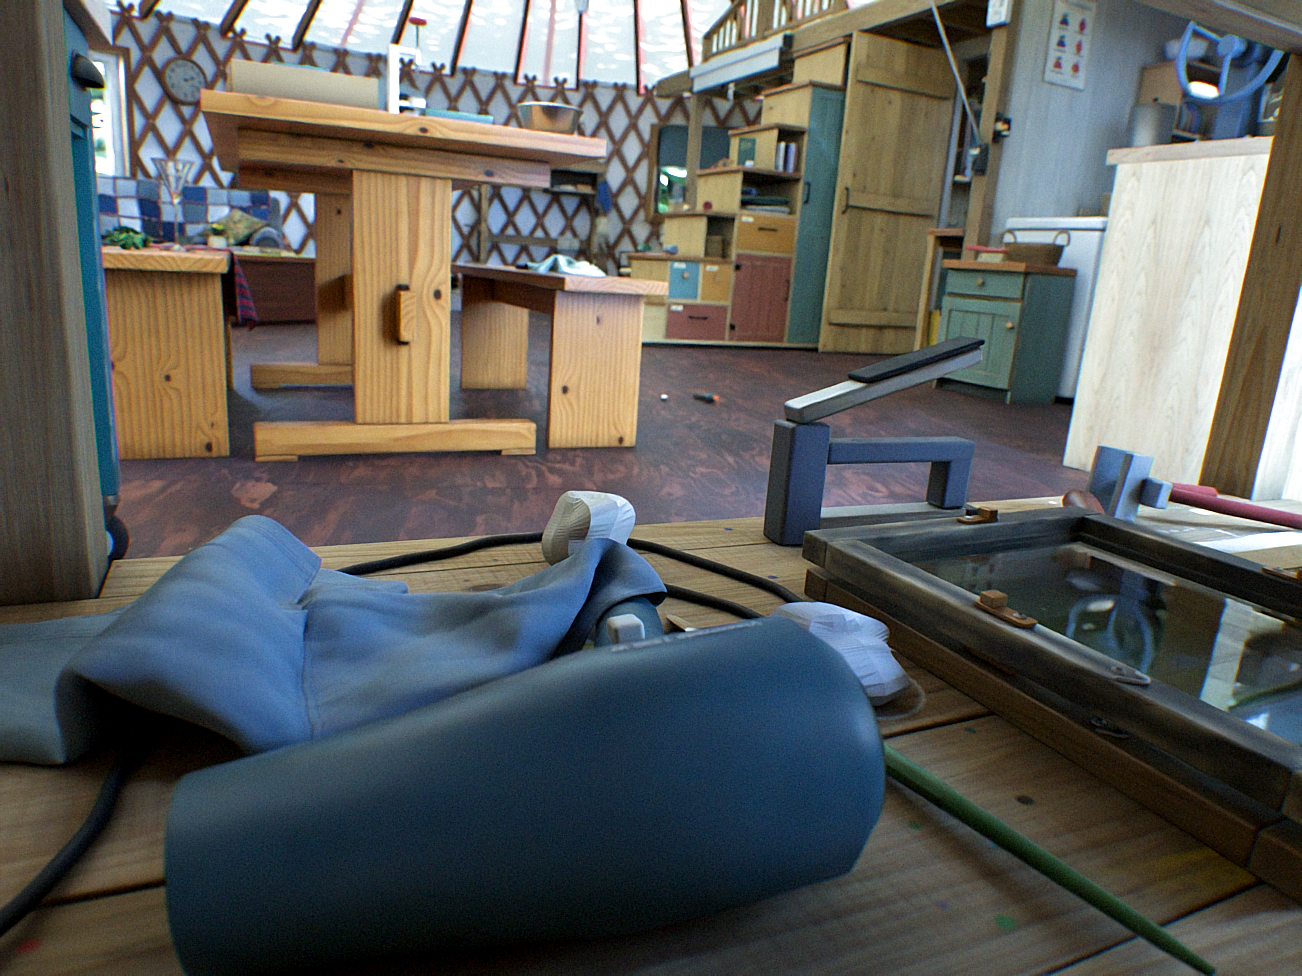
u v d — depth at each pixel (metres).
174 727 0.336
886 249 5.828
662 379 3.889
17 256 0.401
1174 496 0.754
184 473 1.817
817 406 0.600
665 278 5.336
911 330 6.095
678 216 5.629
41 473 0.428
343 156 1.863
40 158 0.395
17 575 0.435
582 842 0.213
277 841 0.205
